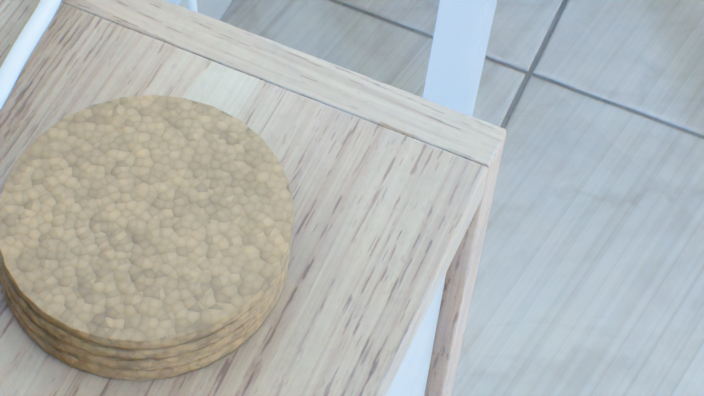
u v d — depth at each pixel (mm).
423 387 658
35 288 471
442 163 528
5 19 557
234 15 1379
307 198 518
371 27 1377
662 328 1214
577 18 1394
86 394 473
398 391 585
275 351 484
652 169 1301
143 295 471
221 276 476
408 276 502
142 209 489
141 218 487
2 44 550
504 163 1298
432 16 1388
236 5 1385
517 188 1284
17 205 487
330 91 544
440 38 1132
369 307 495
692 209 1280
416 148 531
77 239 481
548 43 1376
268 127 534
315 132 534
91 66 546
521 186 1286
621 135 1320
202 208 490
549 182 1289
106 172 496
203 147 503
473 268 597
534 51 1370
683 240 1262
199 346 470
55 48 550
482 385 1178
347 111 540
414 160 529
